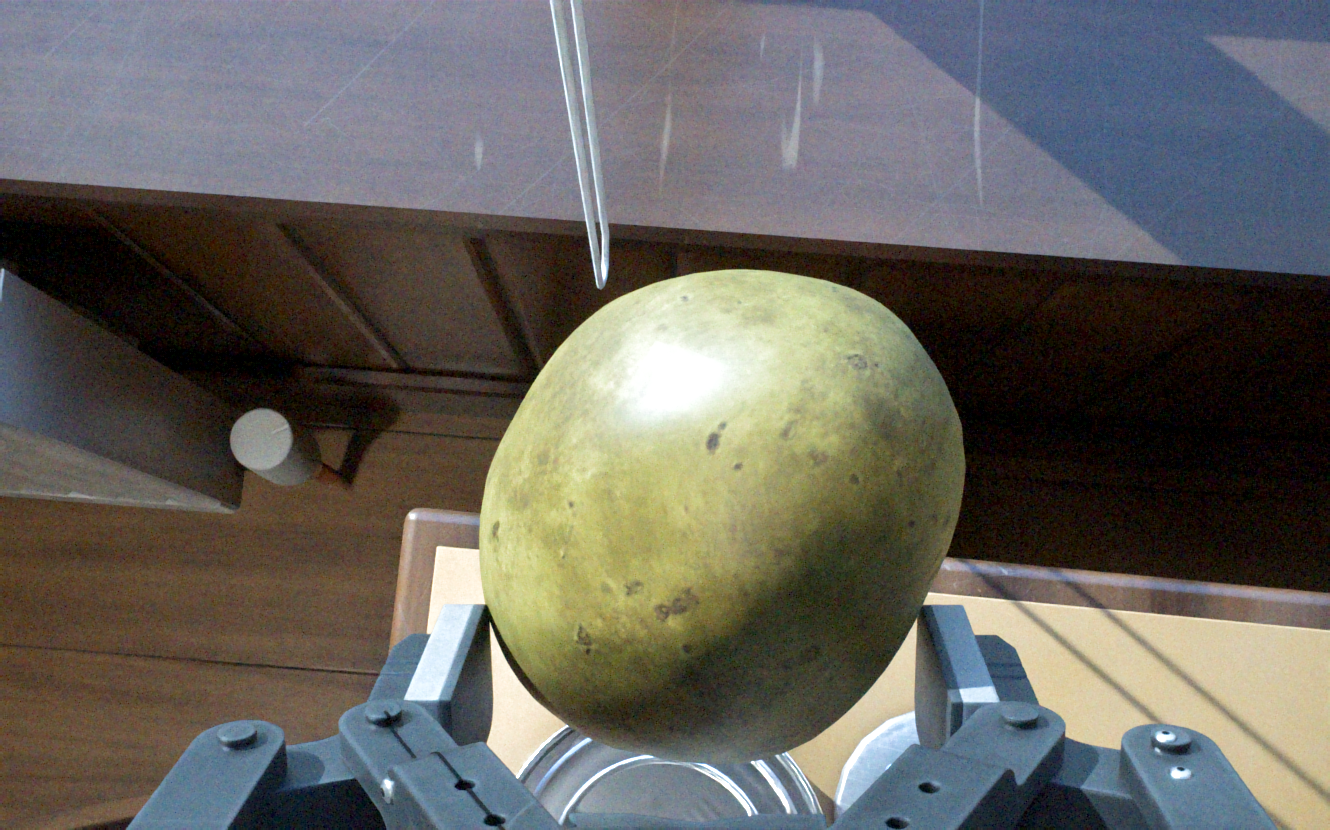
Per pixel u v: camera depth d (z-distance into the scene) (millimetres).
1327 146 653
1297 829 475
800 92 658
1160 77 658
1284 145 654
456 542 491
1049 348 904
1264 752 478
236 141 656
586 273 813
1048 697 481
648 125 656
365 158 655
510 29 663
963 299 806
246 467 1077
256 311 975
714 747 232
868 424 209
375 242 783
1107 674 482
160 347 1128
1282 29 661
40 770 1204
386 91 659
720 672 218
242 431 986
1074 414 1118
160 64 662
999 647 239
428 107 658
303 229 769
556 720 481
